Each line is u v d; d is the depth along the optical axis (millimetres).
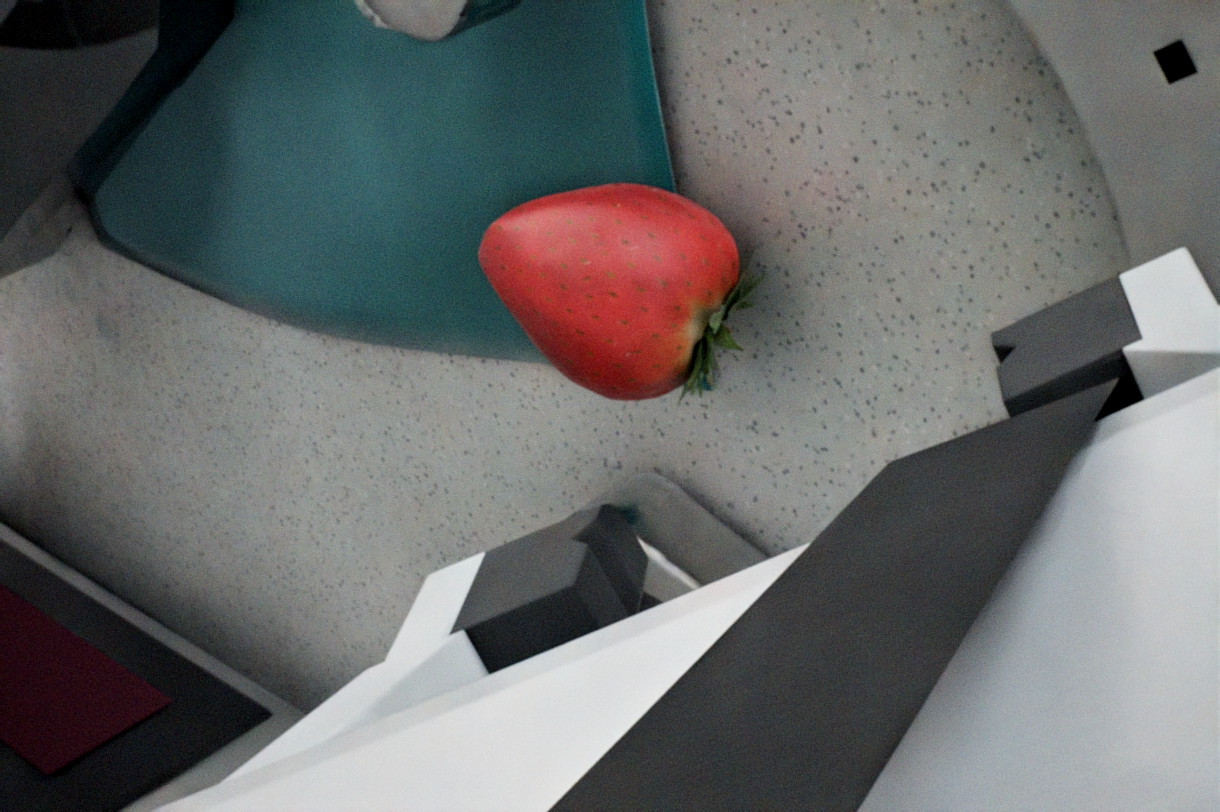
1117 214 184
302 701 358
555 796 81
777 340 236
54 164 305
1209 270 180
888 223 216
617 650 91
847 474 237
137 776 318
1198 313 121
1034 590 77
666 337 221
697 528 251
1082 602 74
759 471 247
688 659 87
